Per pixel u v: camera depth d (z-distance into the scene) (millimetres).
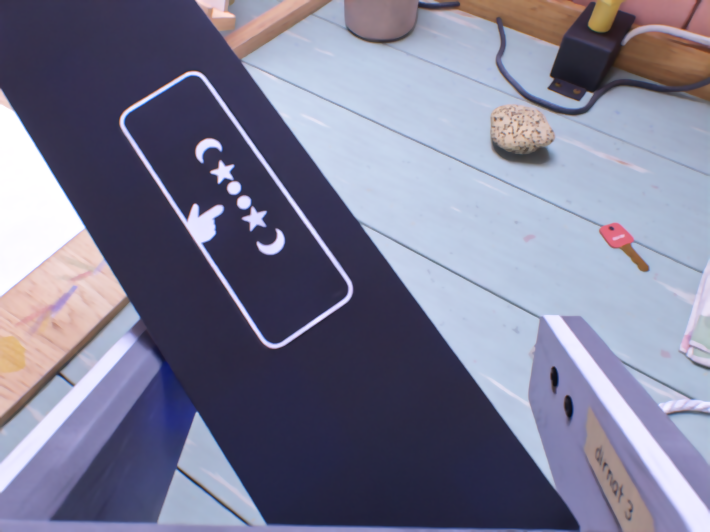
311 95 583
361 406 87
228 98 99
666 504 59
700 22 569
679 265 465
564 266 462
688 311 439
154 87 100
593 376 82
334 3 687
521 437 378
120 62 101
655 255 470
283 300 91
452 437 85
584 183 518
